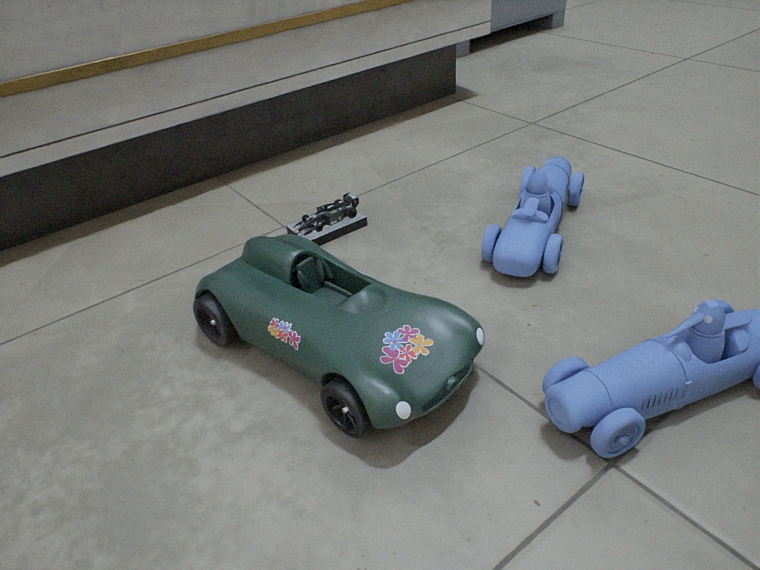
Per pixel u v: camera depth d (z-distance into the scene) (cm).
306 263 45.1
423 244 57.6
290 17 66.2
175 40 59.7
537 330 46.2
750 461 35.3
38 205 62.2
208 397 42.7
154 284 55.1
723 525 32.2
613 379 35.8
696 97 84.6
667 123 77.7
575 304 48.5
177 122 63.5
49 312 52.6
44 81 53.9
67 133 57.3
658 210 59.8
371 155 75.8
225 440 39.4
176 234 62.5
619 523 32.7
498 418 39.3
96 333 49.7
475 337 39.7
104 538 34.1
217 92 64.8
